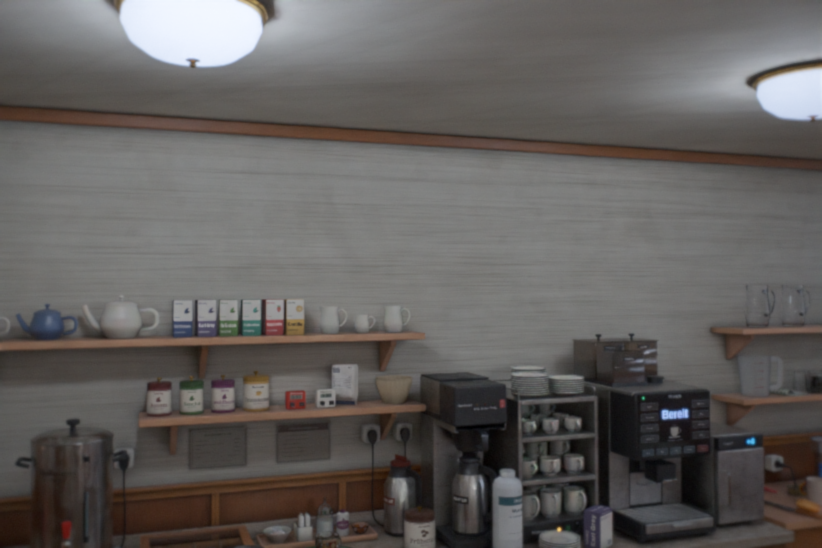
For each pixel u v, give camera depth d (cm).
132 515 286.9
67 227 281.9
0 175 275.1
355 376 304.9
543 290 345.0
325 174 313.5
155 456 290.5
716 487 307.7
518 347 340.5
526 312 342.0
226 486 296.6
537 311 343.8
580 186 352.0
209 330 284.9
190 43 170.3
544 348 344.6
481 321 334.9
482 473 290.9
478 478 288.3
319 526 294.9
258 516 301.9
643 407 290.8
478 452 306.2
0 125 275.4
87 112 281.6
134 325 274.7
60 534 239.9
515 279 340.5
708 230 374.7
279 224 307.1
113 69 229.6
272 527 295.6
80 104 272.2
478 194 335.4
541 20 189.3
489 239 336.8
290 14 184.5
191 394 281.3
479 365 334.2
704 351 372.8
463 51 213.6
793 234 391.8
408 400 316.6
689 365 369.8
